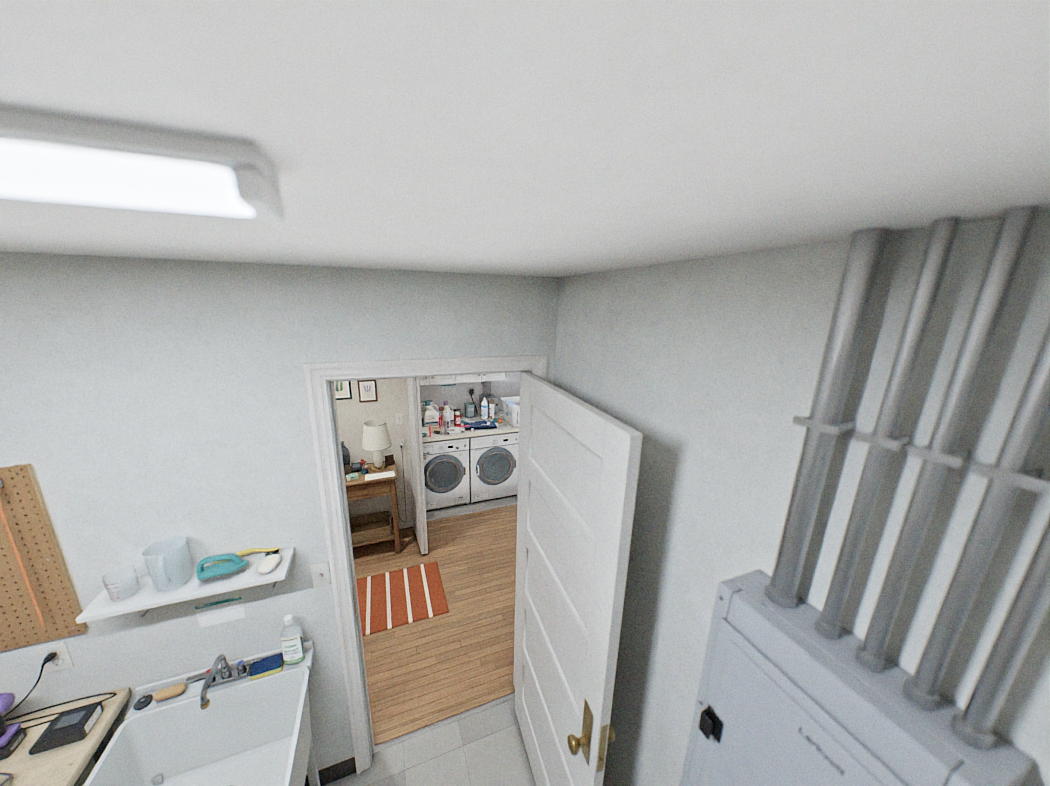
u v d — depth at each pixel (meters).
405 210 0.476
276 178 0.329
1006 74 0.184
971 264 0.483
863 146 0.268
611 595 0.964
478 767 1.838
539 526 1.530
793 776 0.624
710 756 0.793
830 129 0.244
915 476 0.549
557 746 1.440
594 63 0.181
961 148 0.269
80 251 0.953
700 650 0.969
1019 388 0.453
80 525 1.181
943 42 0.163
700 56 0.175
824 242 0.637
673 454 1.009
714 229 0.559
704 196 0.395
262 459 1.324
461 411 4.676
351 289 1.292
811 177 0.333
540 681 1.635
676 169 0.319
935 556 0.535
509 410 4.250
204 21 0.158
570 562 1.238
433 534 3.688
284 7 0.150
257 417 1.285
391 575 3.118
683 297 0.937
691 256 0.856
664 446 1.040
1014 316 0.453
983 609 0.494
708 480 0.905
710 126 0.242
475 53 0.176
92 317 1.071
